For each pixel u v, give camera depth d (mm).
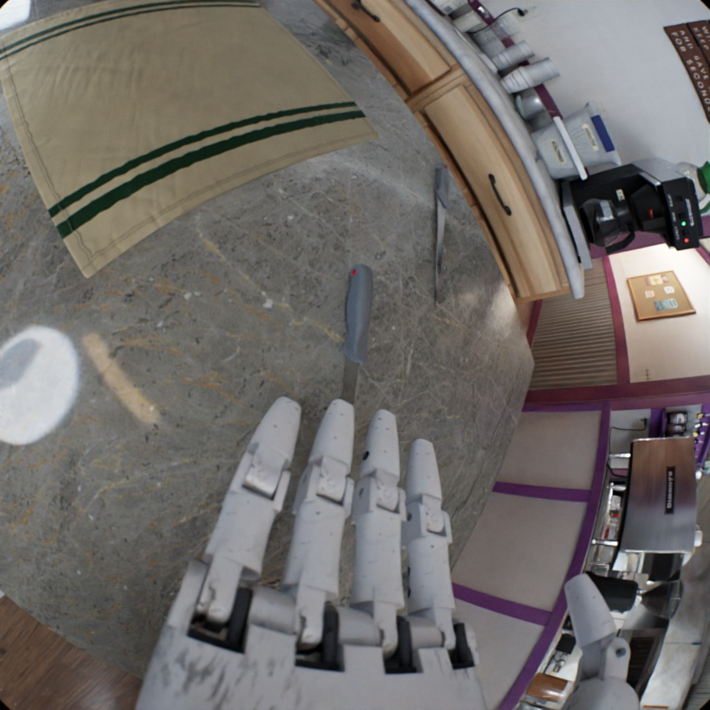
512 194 678
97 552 117
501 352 485
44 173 106
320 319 255
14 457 93
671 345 1435
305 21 279
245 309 212
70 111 108
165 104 165
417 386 327
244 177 216
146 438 158
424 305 350
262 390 215
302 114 260
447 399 362
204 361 190
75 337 132
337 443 97
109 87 126
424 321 347
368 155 321
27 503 92
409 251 344
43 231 113
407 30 482
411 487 105
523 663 610
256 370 214
